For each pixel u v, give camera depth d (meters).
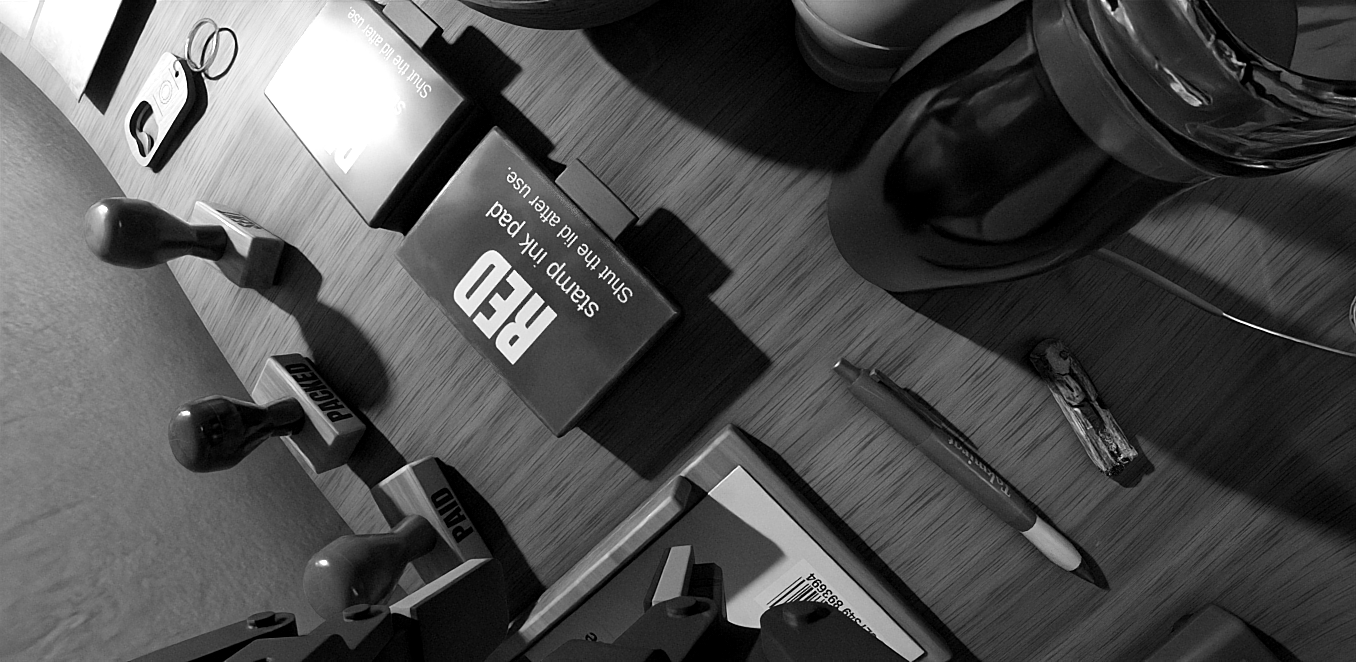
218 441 0.142
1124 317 0.156
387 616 0.078
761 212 0.173
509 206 0.164
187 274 0.218
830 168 0.168
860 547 0.179
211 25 0.203
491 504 0.200
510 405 0.194
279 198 0.203
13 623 0.114
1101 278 0.156
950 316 0.166
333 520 0.230
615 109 0.177
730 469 0.171
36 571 0.122
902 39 0.119
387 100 0.168
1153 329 0.155
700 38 0.169
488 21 0.180
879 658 0.051
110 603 0.129
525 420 0.193
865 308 0.170
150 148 0.215
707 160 0.174
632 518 0.175
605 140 0.178
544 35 0.178
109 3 0.206
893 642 0.166
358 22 0.167
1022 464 0.167
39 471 0.137
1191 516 0.157
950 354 0.167
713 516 0.172
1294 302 0.144
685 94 0.172
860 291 0.170
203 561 0.162
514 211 0.164
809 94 0.166
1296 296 0.144
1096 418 0.154
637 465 0.188
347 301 0.202
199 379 0.217
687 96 0.172
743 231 0.174
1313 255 0.141
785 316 0.175
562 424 0.169
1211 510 0.156
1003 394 0.166
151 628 0.133
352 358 0.204
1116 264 0.140
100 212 0.136
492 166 0.164
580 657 0.051
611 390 0.178
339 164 0.173
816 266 0.172
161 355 0.205
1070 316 0.159
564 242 0.163
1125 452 0.153
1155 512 0.160
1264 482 0.151
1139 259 0.153
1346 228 0.139
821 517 0.173
